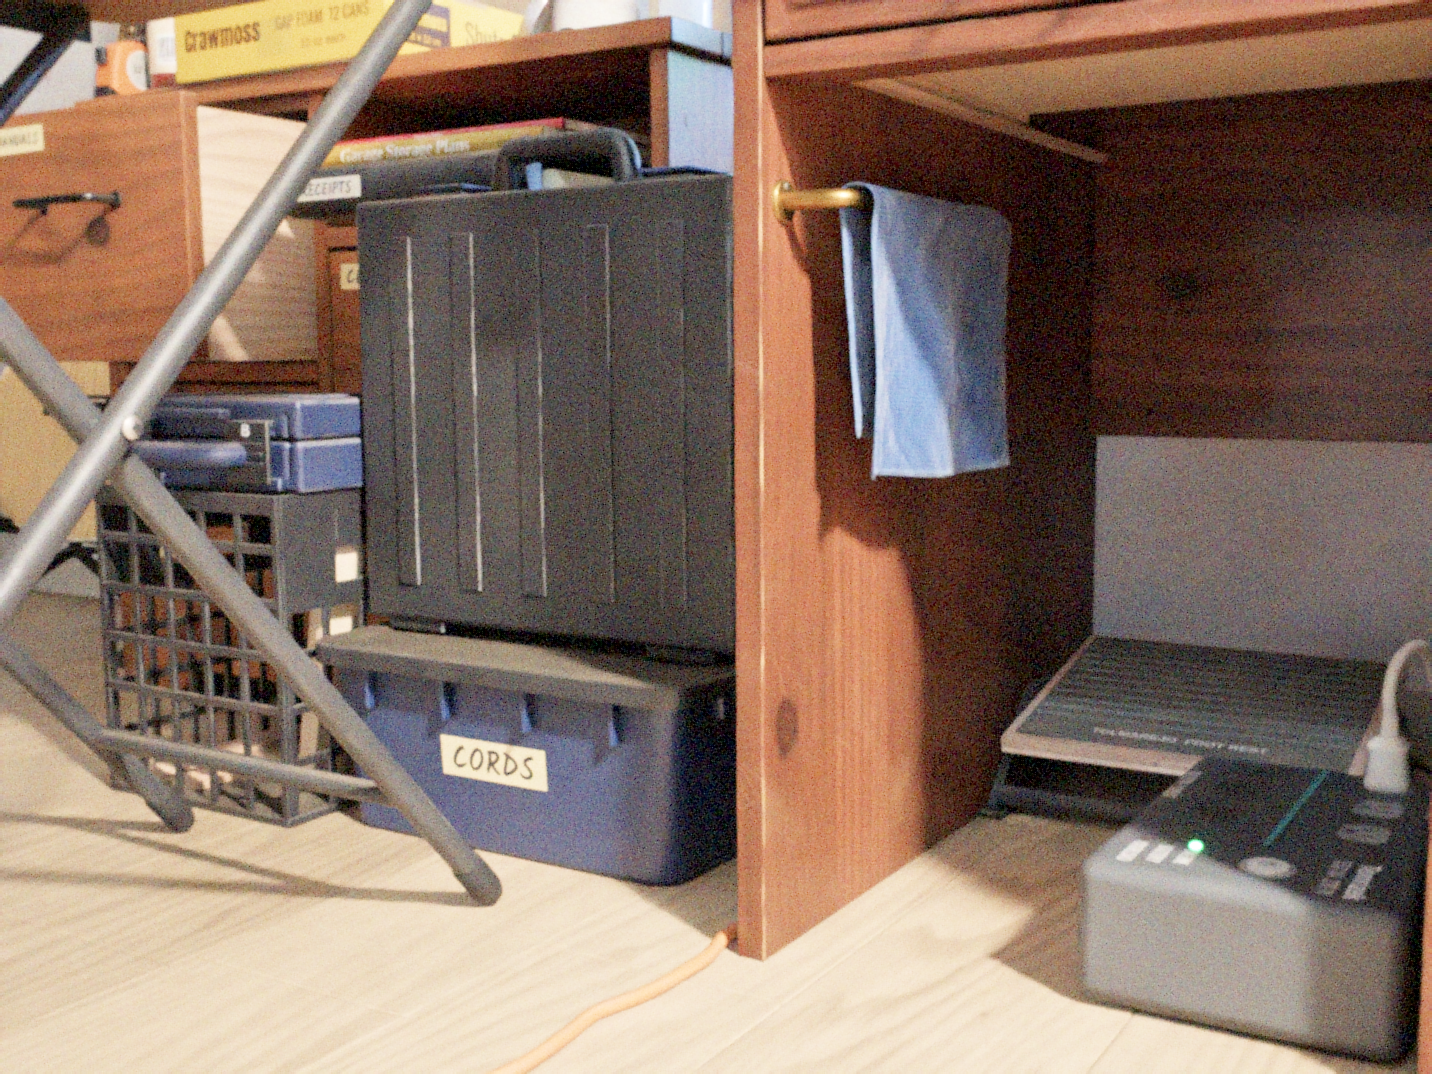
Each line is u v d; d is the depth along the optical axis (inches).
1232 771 41.59
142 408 29.70
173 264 55.67
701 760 42.81
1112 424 56.01
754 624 36.62
